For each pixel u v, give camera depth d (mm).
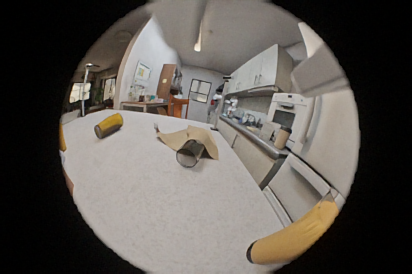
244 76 1314
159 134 329
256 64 928
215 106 3278
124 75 523
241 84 1420
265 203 147
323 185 65
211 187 183
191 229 83
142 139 285
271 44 625
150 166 185
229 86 2098
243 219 111
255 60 939
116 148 179
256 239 64
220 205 140
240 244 60
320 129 123
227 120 1100
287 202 178
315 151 137
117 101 607
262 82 841
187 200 137
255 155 529
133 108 961
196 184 181
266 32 416
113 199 64
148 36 422
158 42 703
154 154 233
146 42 487
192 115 3355
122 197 80
